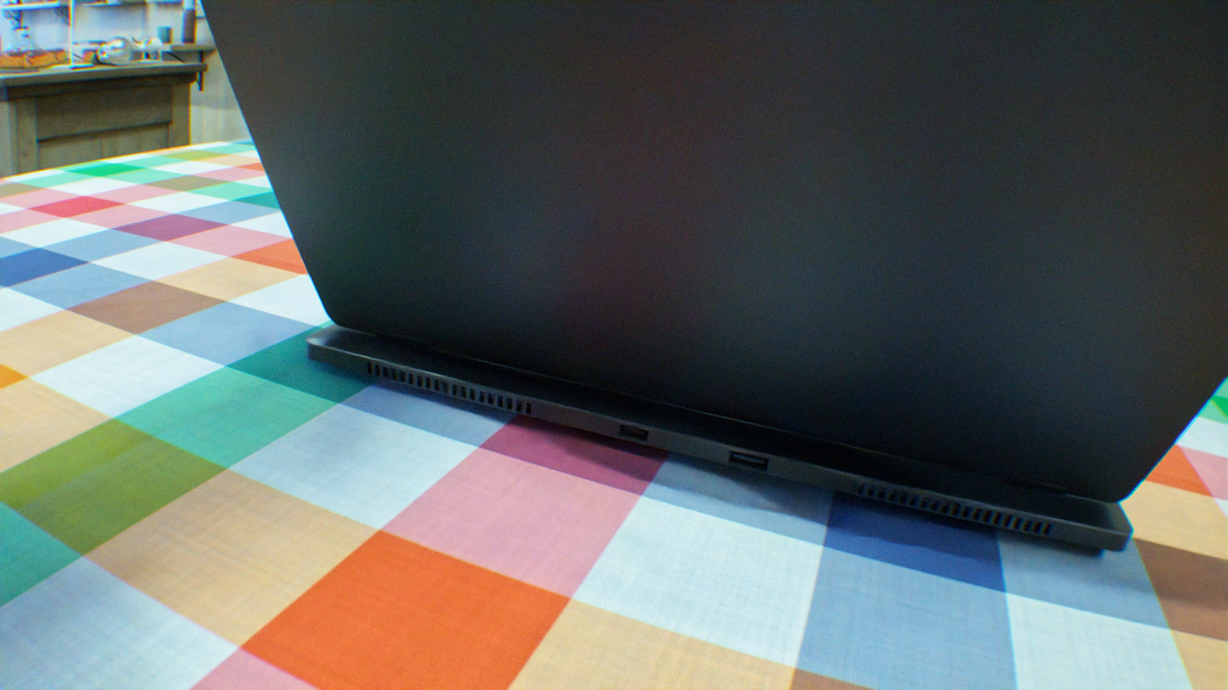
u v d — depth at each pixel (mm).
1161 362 211
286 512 238
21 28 4136
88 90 1862
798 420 293
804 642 210
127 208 578
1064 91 163
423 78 225
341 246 301
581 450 301
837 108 190
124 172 716
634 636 206
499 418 318
